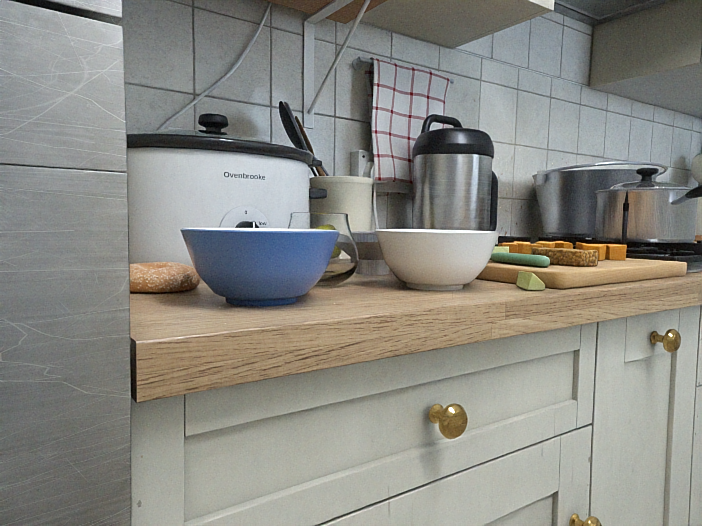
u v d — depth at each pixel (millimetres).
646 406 787
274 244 425
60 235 294
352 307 465
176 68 909
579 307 605
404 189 1184
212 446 394
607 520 727
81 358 305
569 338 644
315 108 1073
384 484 486
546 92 1508
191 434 375
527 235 1510
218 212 656
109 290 311
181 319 397
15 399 288
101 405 313
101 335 310
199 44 929
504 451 587
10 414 288
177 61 909
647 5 1455
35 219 287
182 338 340
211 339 351
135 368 327
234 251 425
